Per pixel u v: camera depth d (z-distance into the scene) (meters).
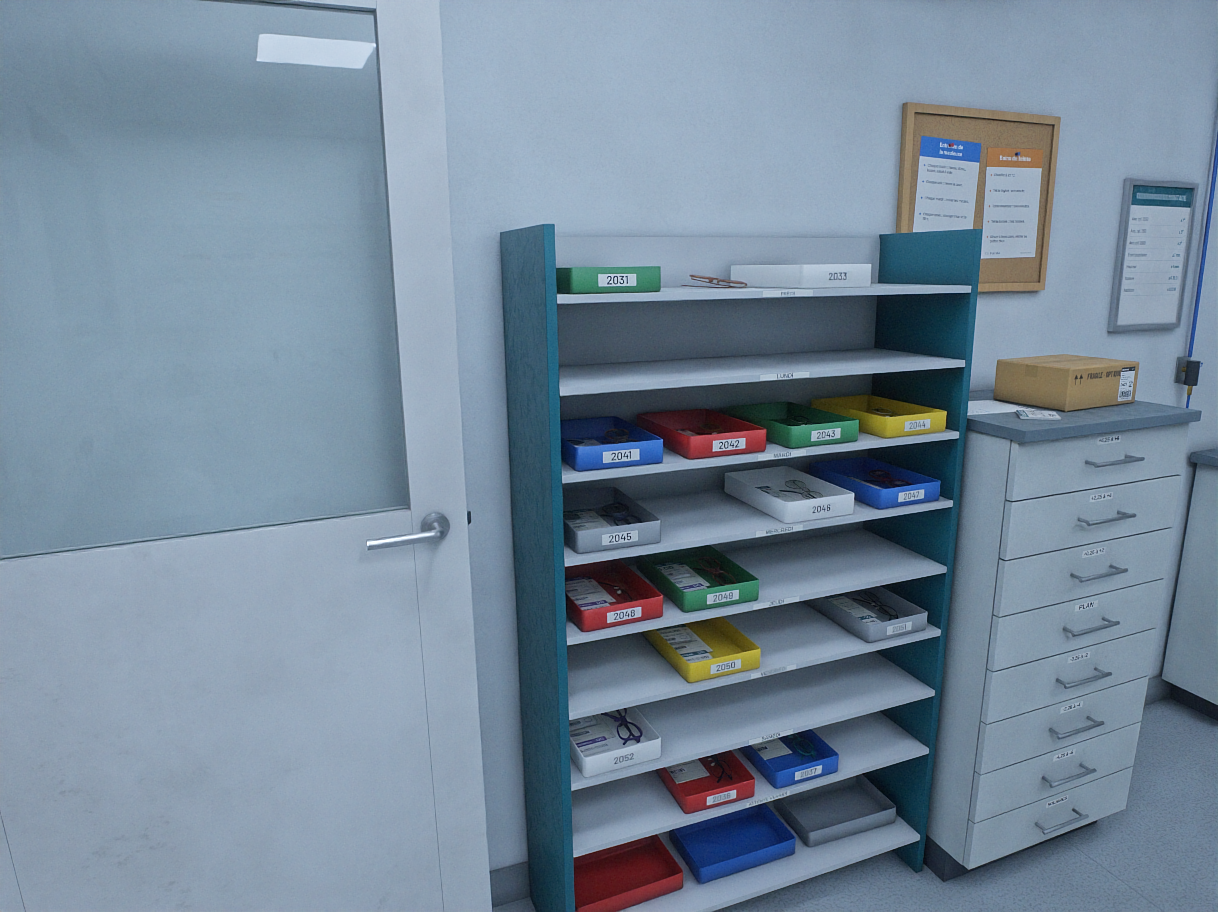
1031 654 1.764
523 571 1.639
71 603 1.215
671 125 1.648
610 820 1.654
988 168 1.955
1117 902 1.849
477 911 1.631
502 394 1.637
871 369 1.582
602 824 1.642
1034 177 2.015
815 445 1.584
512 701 1.795
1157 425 1.731
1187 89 2.172
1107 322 2.241
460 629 1.486
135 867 1.335
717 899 1.751
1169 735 2.510
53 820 1.267
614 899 1.709
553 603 1.445
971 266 1.627
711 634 1.802
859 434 1.690
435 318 1.350
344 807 1.466
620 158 1.623
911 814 1.962
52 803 1.261
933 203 1.916
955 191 1.933
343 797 1.461
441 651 1.480
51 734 1.241
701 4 1.616
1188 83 2.169
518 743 1.824
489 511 1.680
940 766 1.907
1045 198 2.044
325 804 1.450
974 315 1.651
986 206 1.977
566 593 1.549
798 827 1.937
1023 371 1.867
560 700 1.480
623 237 1.642
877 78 1.802
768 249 1.772
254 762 1.381
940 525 1.782
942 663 1.835
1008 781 1.832
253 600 1.325
